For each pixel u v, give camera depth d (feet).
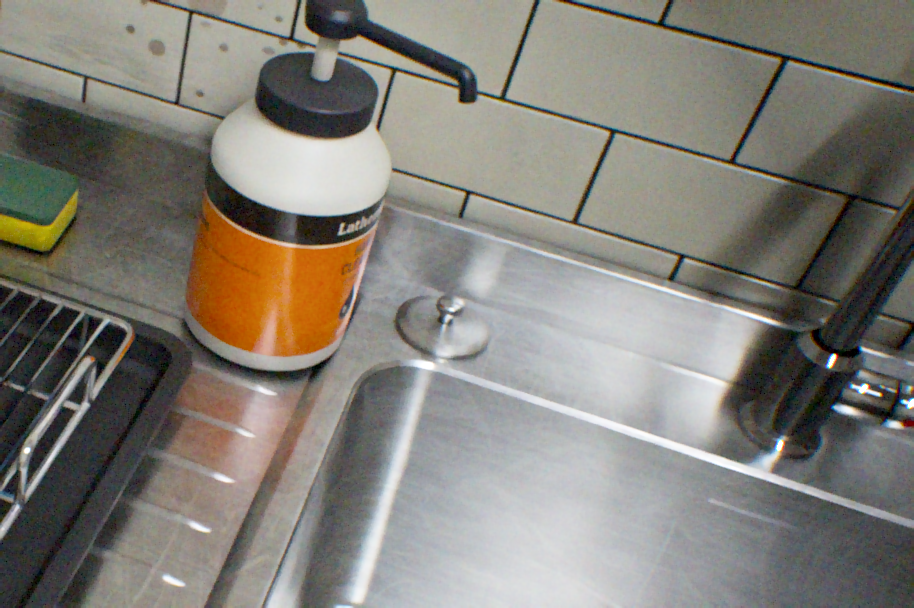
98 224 3.146
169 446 2.588
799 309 2.813
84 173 3.241
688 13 2.520
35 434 2.103
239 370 2.793
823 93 2.521
